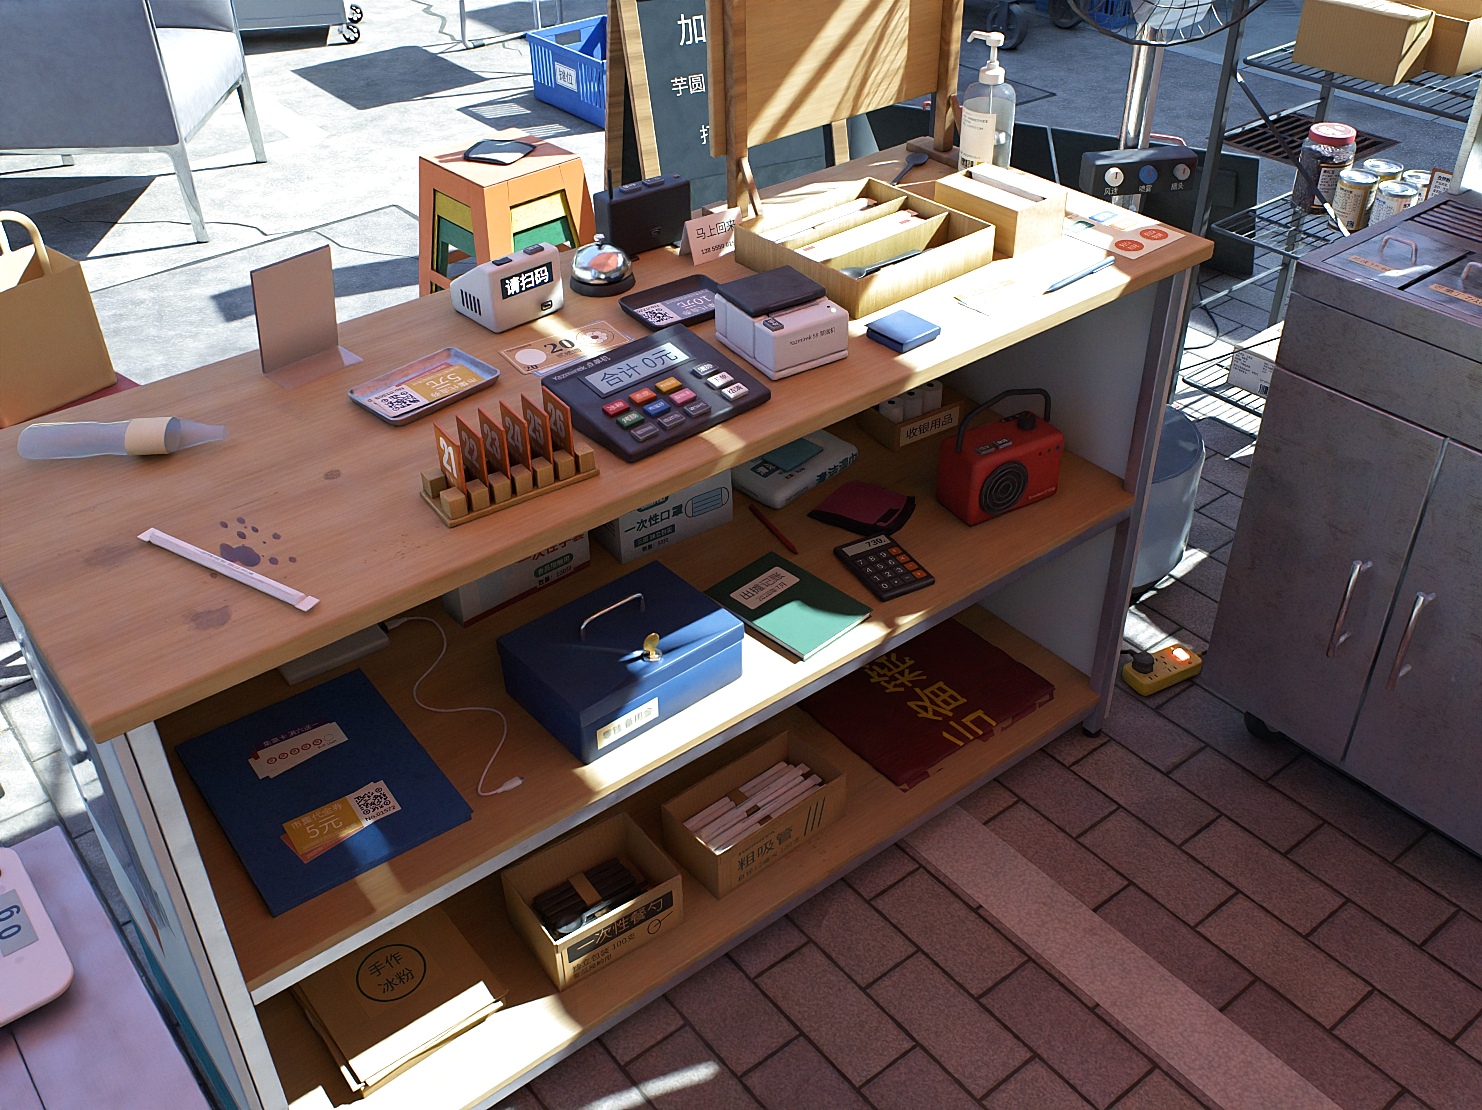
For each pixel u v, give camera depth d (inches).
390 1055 70.45
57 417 61.87
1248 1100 73.14
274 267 61.40
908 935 82.05
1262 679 87.48
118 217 171.75
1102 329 82.01
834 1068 75.06
